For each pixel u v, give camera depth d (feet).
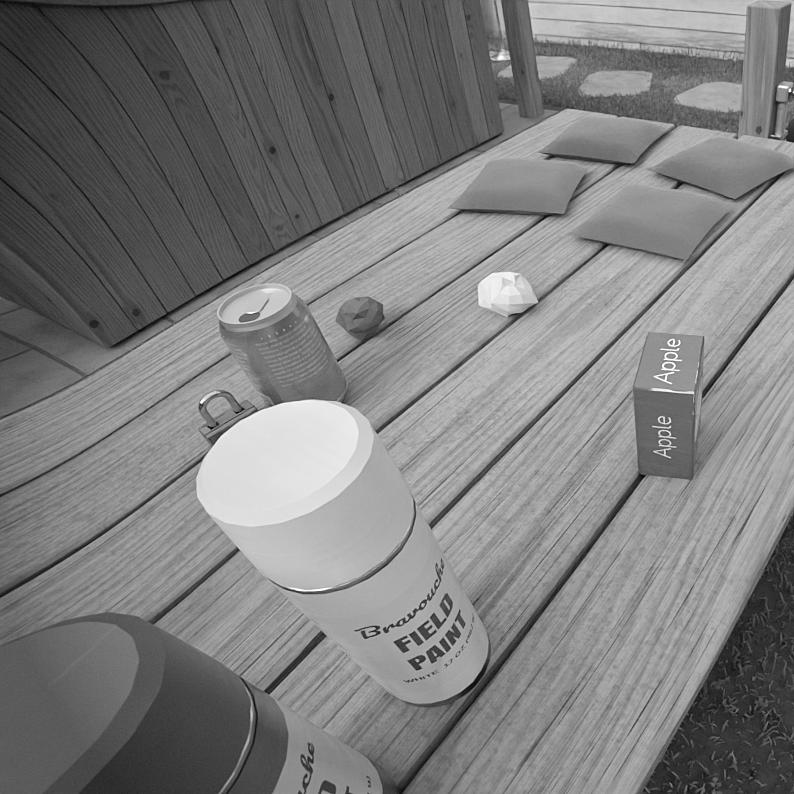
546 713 1.151
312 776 0.762
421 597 0.923
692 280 2.233
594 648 1.246
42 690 0.547
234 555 1.465
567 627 1.281
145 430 1.764
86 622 0.586
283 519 0.686
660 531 1.446
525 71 9.764
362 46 7.170
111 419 1.804
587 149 3.008
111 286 5.762
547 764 1.080
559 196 2.633
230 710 0.631
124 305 5.925
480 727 1.133
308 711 1.157
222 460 0.742
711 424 1.695
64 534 1.494
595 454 1.631
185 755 0.571
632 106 10.411
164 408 1.833
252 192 6.699
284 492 0.702
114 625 0.582
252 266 7.078
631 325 2.092
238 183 6.523
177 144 5.831
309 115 6.941
